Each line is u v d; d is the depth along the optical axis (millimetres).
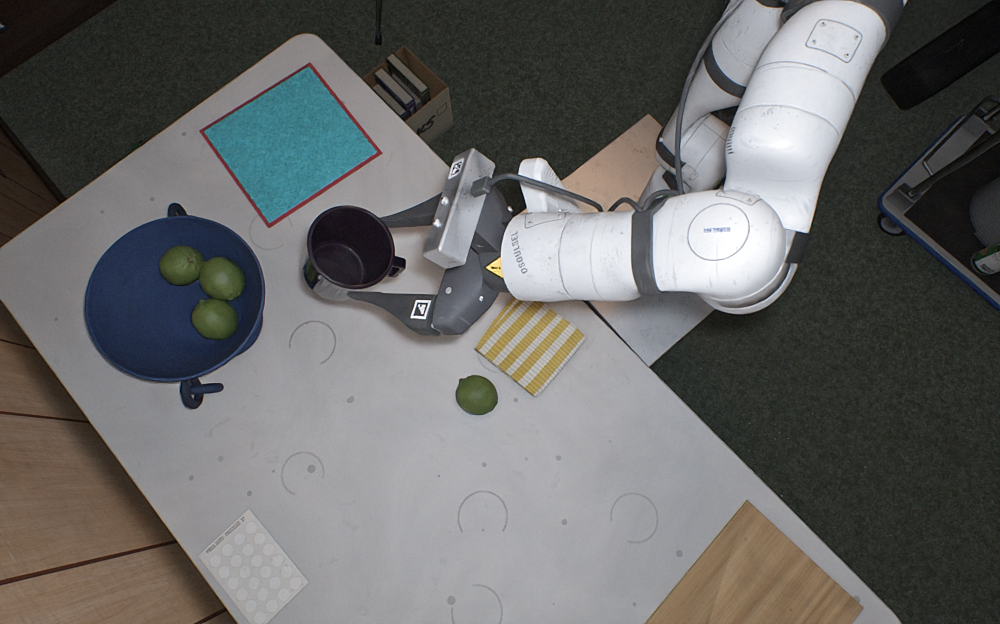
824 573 877
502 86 1953
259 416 940
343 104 1085
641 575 879
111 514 844
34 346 1017
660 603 869
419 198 1039
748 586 873
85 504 812
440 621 863
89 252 1012
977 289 1625
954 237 1653
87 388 951
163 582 828
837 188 1857
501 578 878
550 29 2011
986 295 1619
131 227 1024
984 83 1957
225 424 937
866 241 1811
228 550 887
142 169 1053
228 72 1967
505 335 961
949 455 1645
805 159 360
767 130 361
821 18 359
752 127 368
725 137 747
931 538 1588
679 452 926
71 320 981
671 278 371
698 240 355
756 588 872
